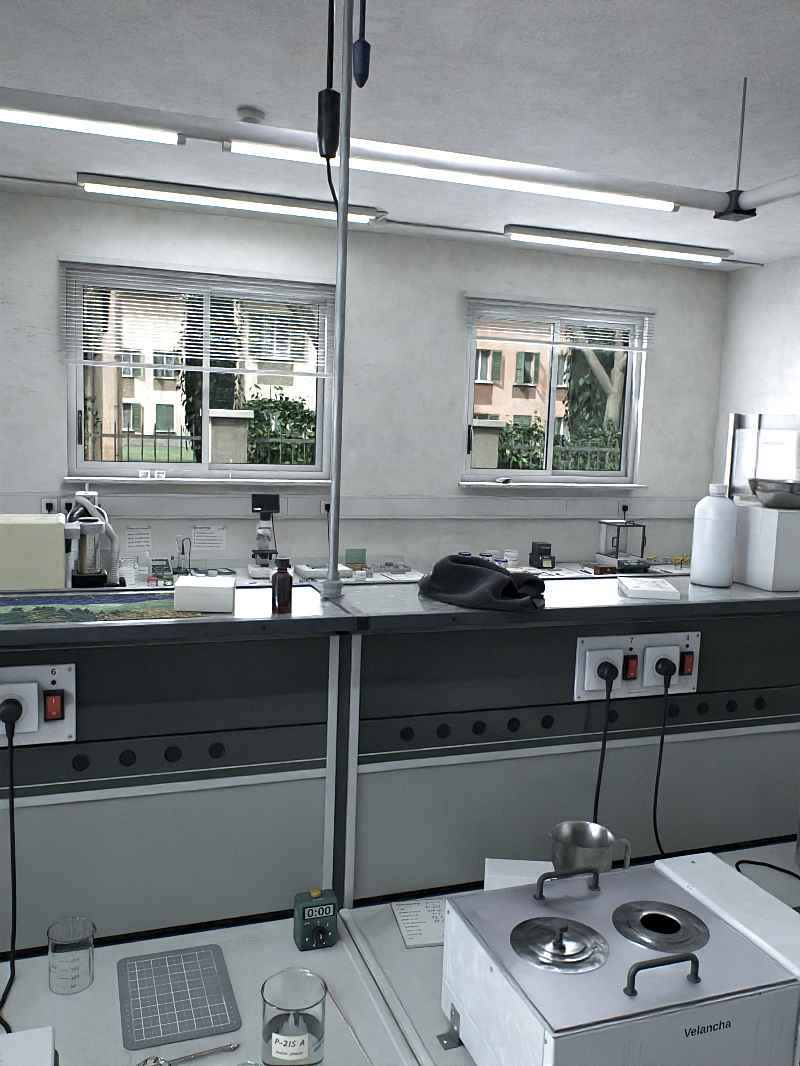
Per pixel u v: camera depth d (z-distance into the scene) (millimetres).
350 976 1535
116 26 2817
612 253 6124
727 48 2815
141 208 5253
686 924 1348
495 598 1687
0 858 1523
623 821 1946
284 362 5612
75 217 5142
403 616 1603
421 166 2688
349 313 5743
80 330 5272
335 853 1725
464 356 6042
